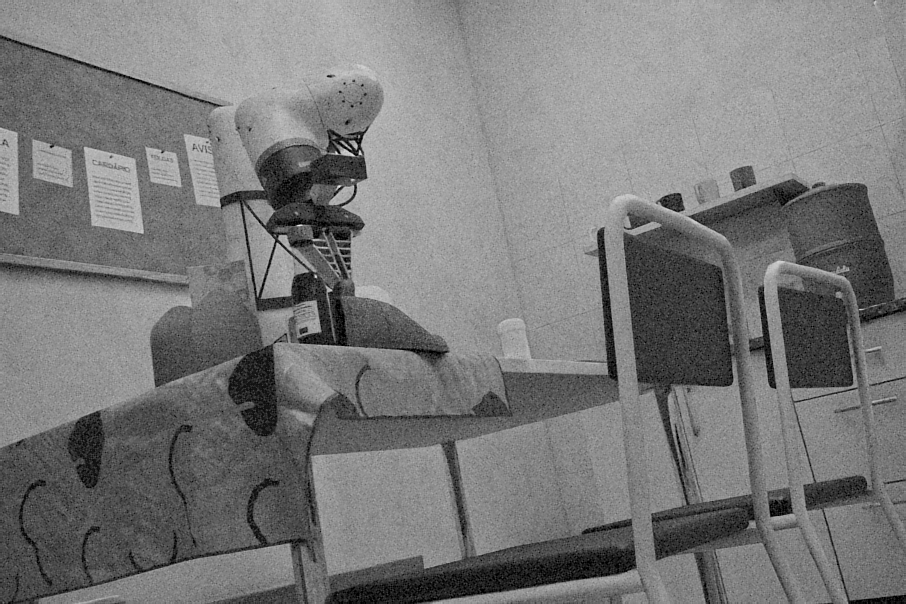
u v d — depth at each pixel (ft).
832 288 9.146
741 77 11.305
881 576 8.562
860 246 9.109
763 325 4.949
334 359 3.716
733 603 9.322
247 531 3.526
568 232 12.524
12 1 7.674
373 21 11.980
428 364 4.207
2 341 6.754
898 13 8.157
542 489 11.955
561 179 12.654
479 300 12.065
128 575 3.892
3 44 7.432
